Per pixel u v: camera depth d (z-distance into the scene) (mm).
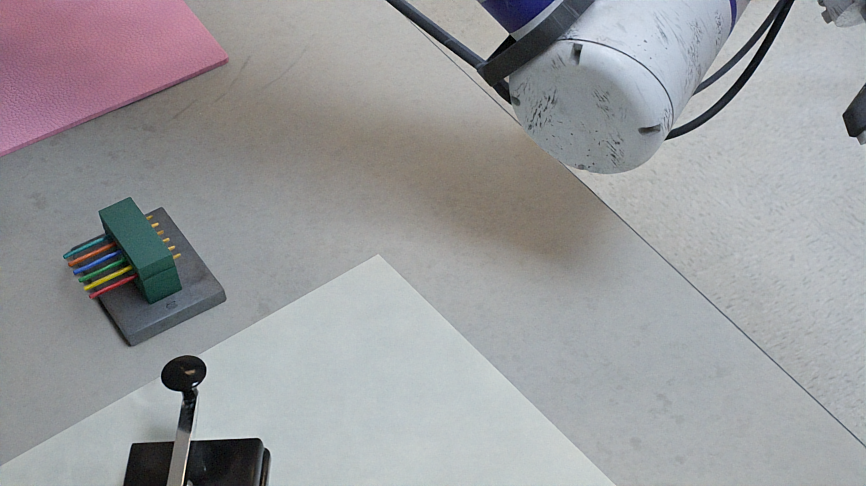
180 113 1211
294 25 1275
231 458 944
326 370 1012
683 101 955
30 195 1162
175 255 1055
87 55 1267
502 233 1084
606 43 918
